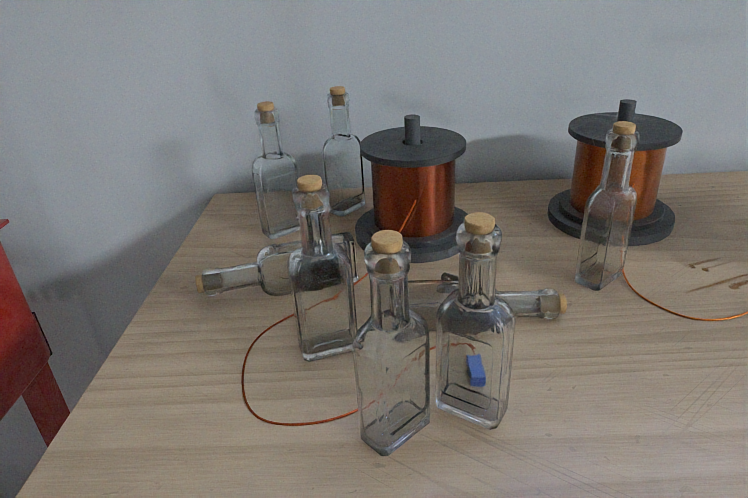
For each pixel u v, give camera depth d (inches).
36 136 31.88
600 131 25.10
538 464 15.21
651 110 30.64
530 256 24.93
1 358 28.57
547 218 28.11
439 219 25.30
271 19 28.61
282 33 28.94
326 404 17.61
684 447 15.45
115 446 16.56
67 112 31.16
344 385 18.32
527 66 29.58
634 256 24.46
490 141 31.64
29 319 30.86
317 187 16.70
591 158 25.22
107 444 16.64
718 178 31.32
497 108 30.71
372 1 28.12
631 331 19.97
